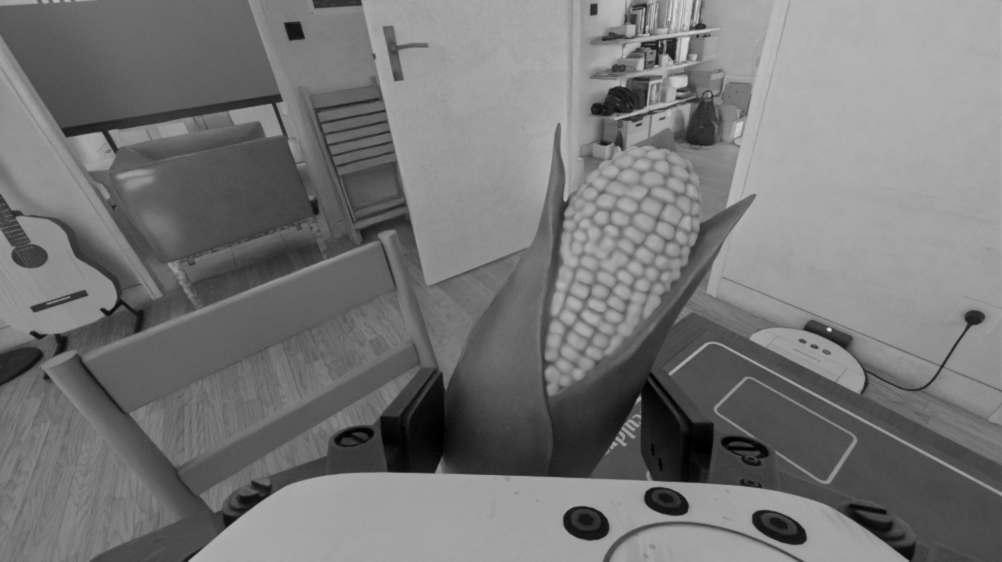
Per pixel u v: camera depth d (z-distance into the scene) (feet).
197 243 5.886
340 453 0.286
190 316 1.354
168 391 1.365
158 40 8.384
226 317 1.418
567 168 6.889
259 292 1.466
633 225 0.326
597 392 0.345
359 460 0.277
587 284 0.334
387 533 0.170
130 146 6.574
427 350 2.014
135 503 3.636
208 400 4.670
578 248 0.339
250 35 9.216
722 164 10.124
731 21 11.408
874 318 4.078
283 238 8.518
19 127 5.154
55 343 5.922
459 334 5.310
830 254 4.192
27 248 5.045
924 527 0.887
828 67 3.634
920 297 3.708
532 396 0.346
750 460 0.263
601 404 0.351
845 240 4.034
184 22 8.500
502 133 5.915
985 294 3.340
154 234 5.521
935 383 3.823
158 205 5.431
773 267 4.735
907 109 3.315
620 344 0.337
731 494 0.199
